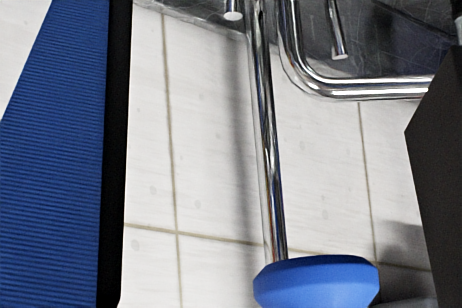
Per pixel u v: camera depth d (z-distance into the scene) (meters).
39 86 0.077
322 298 0.572
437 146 0.096
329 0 1.069
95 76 0.080
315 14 1.157
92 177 0.072
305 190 1.100
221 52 1.047
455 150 0.093
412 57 1.297
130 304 0.882
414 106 1.307
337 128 1.170
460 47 0.097
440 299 0.090
